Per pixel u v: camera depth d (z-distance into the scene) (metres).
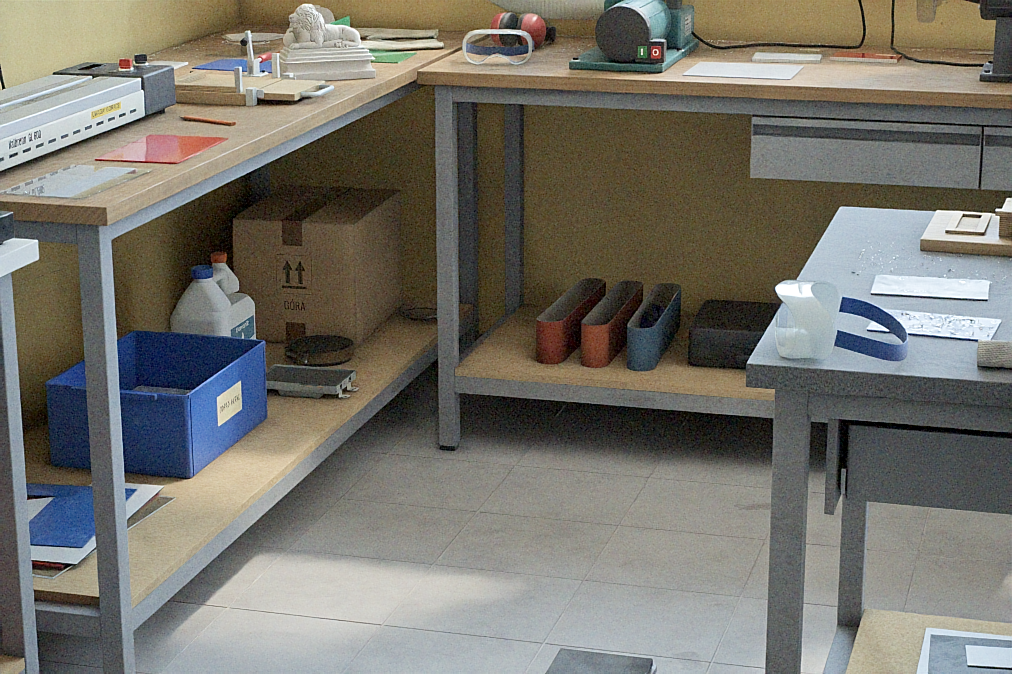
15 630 3.208
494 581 4.027
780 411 2.465
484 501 4.456
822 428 4.930
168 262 5.019
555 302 4.893
